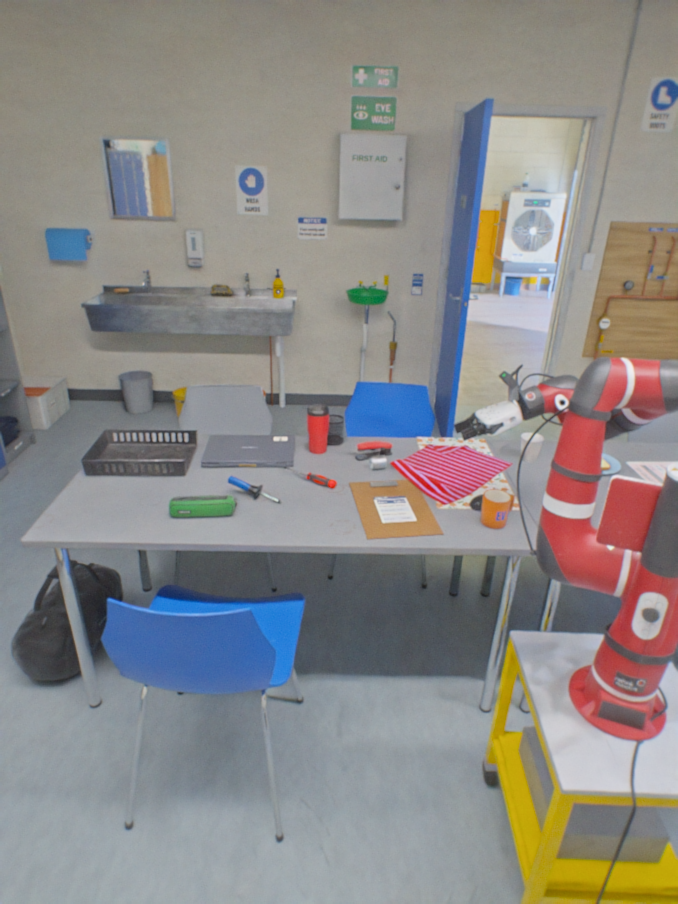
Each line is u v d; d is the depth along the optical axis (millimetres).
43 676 1997
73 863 1542
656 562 1135
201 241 3951
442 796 1734
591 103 3685
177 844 1592
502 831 1646
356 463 2095
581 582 1277
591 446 1194
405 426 2744
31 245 4036
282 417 4342
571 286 4173
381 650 2256
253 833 1623
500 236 8861
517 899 1493
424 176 3863
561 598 2562
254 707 2002
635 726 1260
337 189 3894
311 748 1866
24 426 3773
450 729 1944
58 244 3891
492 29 3511
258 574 2658
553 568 1293
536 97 3668
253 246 4050
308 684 2098
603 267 4113
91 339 4332
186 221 3975
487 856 1585
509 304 8358
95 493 1857
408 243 4049
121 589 2341
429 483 1938
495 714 1663
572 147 8543
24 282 4146
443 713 2001
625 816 1373
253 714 1977
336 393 4535
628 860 1372
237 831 1627
